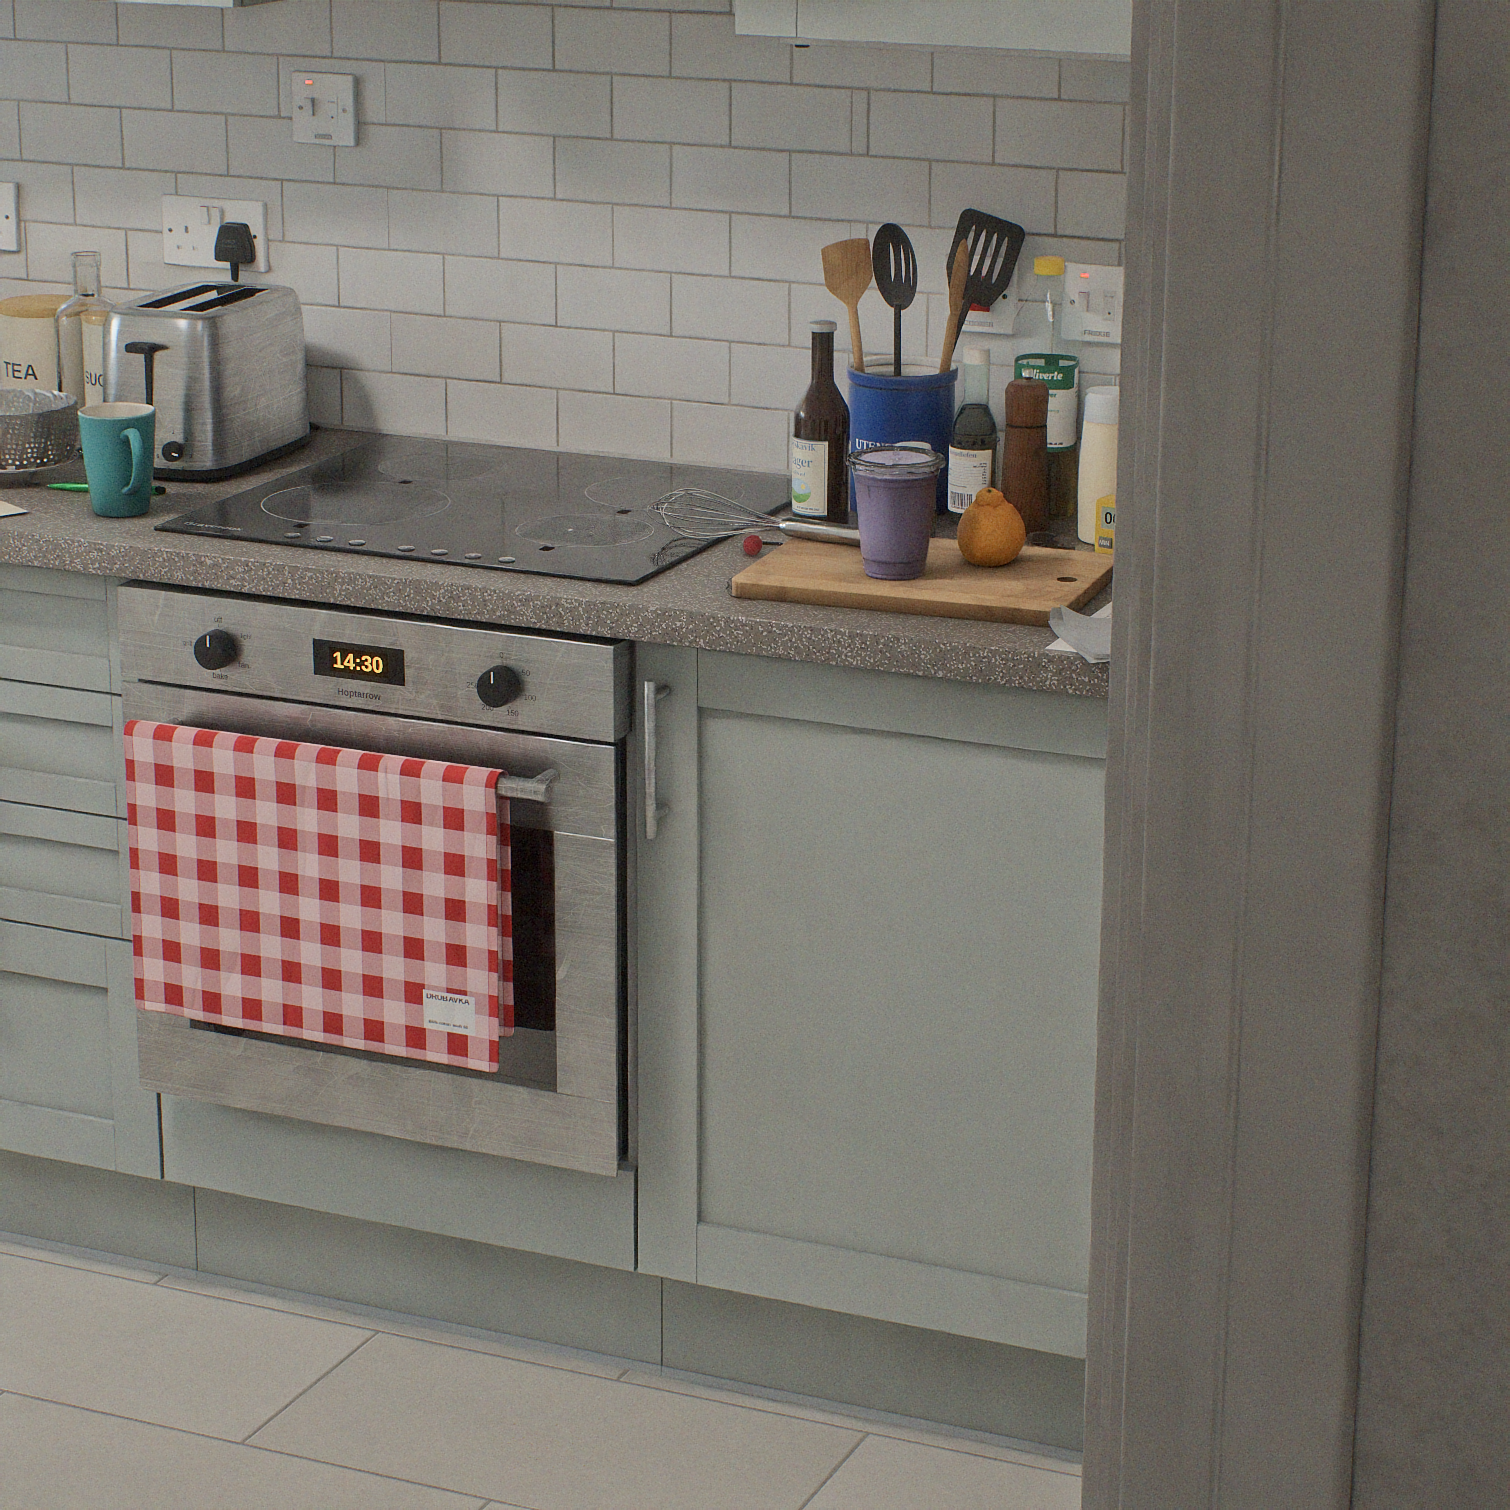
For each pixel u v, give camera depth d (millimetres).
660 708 3845
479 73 4380
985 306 4155
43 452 4254
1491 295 987
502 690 3841
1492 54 970
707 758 3847
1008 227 4125
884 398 4102
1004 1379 3967
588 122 4339
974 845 3749
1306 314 993
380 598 3900
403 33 4406
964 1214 3867
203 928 4022
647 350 4387
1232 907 1048
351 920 3941
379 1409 4063
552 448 4470
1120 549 1166
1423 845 1035
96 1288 4353
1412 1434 1085
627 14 4283
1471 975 1040
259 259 4557
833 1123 3902
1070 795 3692
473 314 4468
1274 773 1032
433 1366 4163
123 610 4034
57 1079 4308
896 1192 3893
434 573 3897
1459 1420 1077
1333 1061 1047
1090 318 4143
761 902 3867
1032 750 3696
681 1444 3989
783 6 3848
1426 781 1030
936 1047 3828
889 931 3815
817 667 3759
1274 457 1007
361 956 3949
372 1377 4137
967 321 4203
